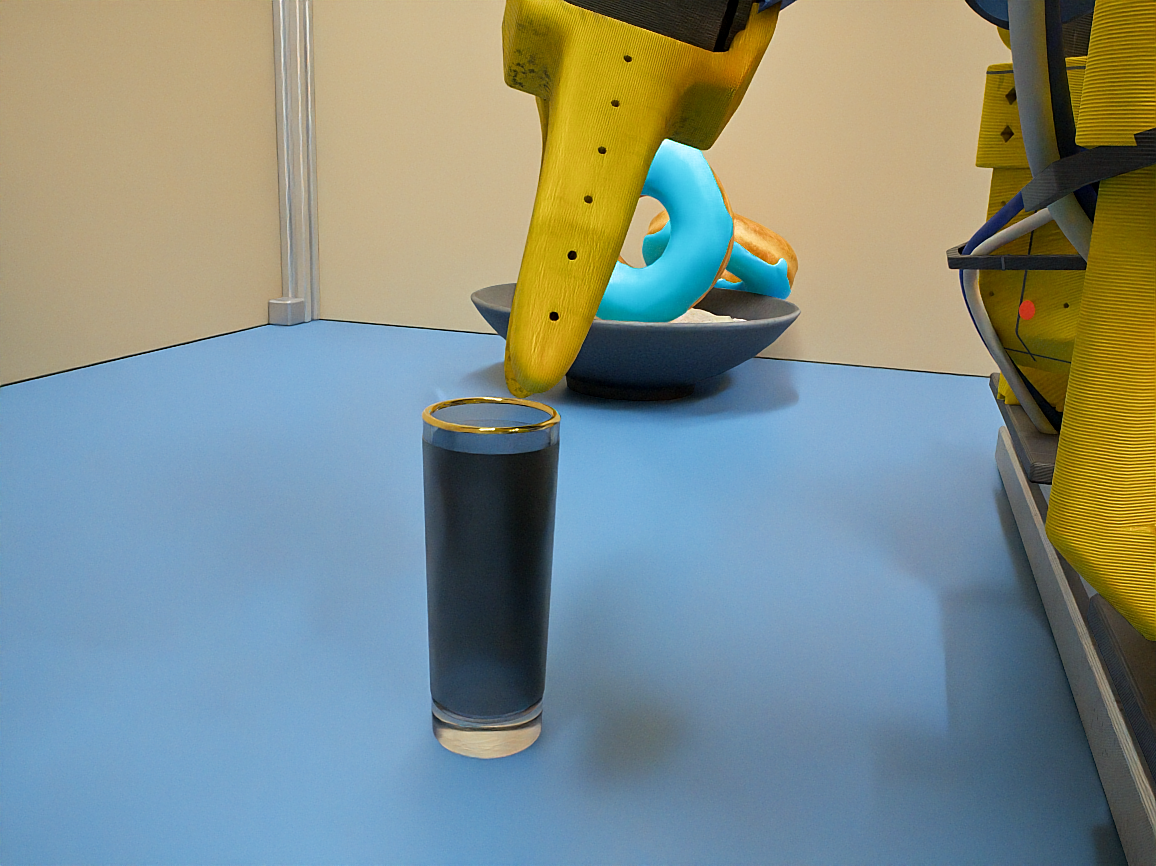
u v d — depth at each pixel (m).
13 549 0.307
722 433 0.475
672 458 0.431
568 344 0.160
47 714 0.218
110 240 0.576
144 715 0.219
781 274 0.585
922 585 0.306
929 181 0.619
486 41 0.677
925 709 0.234
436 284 0.729
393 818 0.188
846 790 0.202
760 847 0.184
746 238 0.574
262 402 0.501
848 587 0.303
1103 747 0.206
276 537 0.325
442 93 0.695
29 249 0.522
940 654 0.262
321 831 0.184
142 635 0.256
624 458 0.428
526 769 0.205
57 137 0.531
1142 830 0.174
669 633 0.268
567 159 0.164
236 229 0.685
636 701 0.233
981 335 0.298
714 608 0.285
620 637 0.265
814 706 0.234
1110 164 0.106
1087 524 0.118
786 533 0.346
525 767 0.206
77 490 0.362
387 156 0.717
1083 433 0.116
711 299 0.620
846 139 0.627
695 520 0.356
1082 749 0.220
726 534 0.343
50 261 0.536
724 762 0.210
